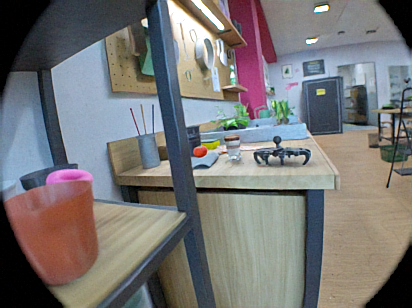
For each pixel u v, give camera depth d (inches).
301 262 20.63
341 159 129.46
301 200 19.34
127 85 28.92
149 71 32.20
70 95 21.43
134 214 13.62
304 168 18.54
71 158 21.29
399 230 49.79
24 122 16.57
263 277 22.89
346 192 82.03
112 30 13.28
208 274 14.78
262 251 22.19
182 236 11.95
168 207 14.85
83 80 23.07
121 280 7.69
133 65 30.22
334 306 33.63
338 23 157.56
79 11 9.89
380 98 220.30
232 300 25.60
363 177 93.98
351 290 36.18
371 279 37.01
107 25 12.41
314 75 244.87
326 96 224.49
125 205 16.20
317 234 17.83
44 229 6.25
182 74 44.72
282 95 265.85
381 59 210.24
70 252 7.17
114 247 9.84
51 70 19.19
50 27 10.44
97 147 24.72
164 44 11.31
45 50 13.39
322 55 236.57
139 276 8.31
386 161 108.33
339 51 227.83
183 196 13.01
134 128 31.22
